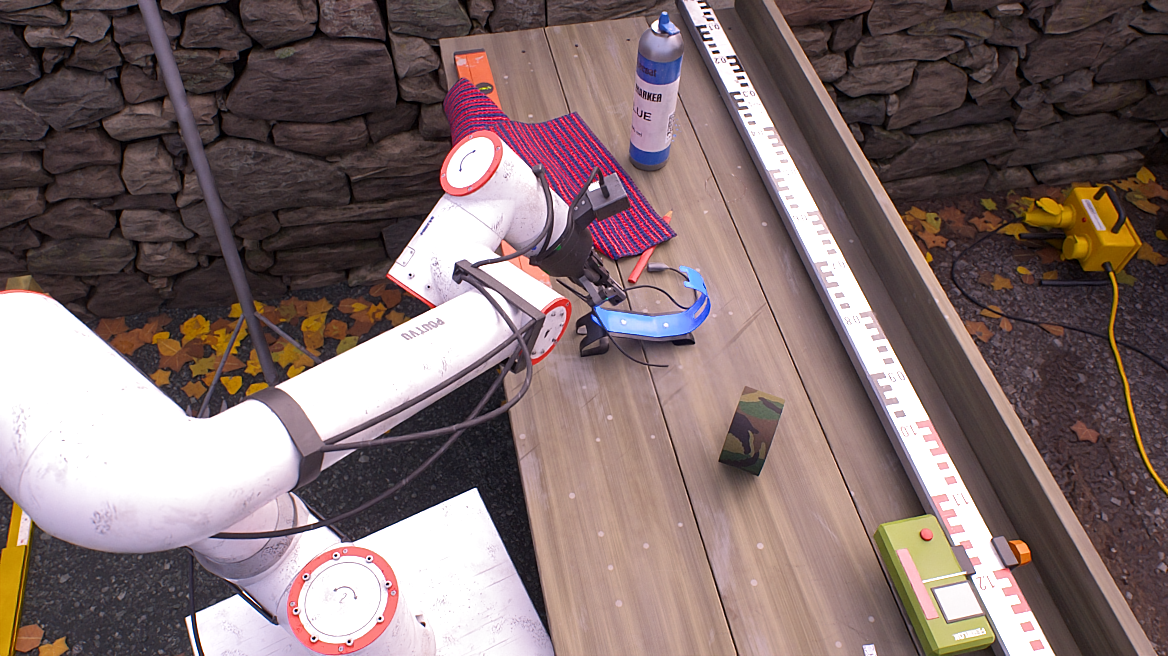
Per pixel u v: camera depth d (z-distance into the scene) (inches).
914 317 47.60
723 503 42.06
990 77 87.70
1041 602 39.54
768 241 52.32
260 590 37.30
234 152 74.70
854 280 48.52
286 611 36.71
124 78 69.01
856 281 48.60
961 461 43.74
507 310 32.61
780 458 43.59
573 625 38.43
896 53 83.09
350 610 35.85
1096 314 90.14
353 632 35.31
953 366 44.57
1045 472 39.48
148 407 23.32
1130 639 35.09
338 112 74.16
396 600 36.14
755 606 39.11
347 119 75.84
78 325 25.55
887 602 39.36
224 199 78.16
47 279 81.58
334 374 27.05
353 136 76.07
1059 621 39.04
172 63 60.01
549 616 38.66
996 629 36.79
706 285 50.15
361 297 89.02
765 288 50.14
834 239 52.54
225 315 87.49
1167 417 82.88
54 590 70.62
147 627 69.04
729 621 38.71
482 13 70.58
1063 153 99.27
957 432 44.74
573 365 46.64
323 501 75.78
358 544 46.23
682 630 38.41
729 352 47.38
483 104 57.10
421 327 30.08
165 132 73.23
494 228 35.49
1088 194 90.34
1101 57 88.62
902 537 38.50
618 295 43.57
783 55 59.09
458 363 30.37
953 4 79.83
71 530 22.28
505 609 44.35
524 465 43.04
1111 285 92.54
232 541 34.17
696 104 59.71
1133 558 74.38
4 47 64.73
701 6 64.73
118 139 73.18
